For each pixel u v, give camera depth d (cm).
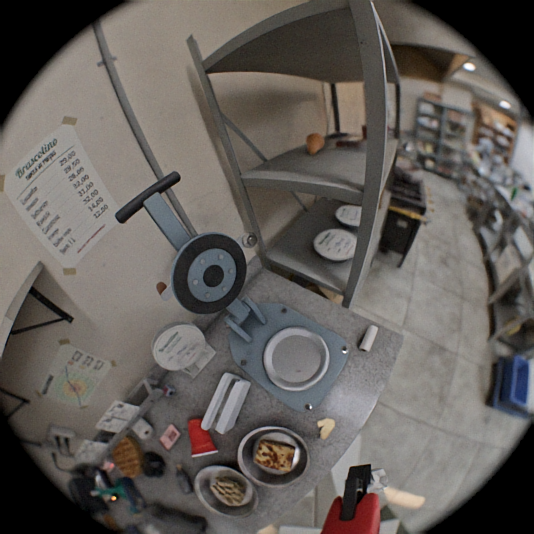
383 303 133.7
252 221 57.5
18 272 10.8
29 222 11.6
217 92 32.8
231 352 51.3
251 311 49.6
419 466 38.0
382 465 51.7
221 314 61.7
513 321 44.7
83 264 26.2
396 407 77.7
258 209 69.3
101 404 33.4
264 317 54.8
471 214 151.4
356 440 71.3
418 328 108.5
